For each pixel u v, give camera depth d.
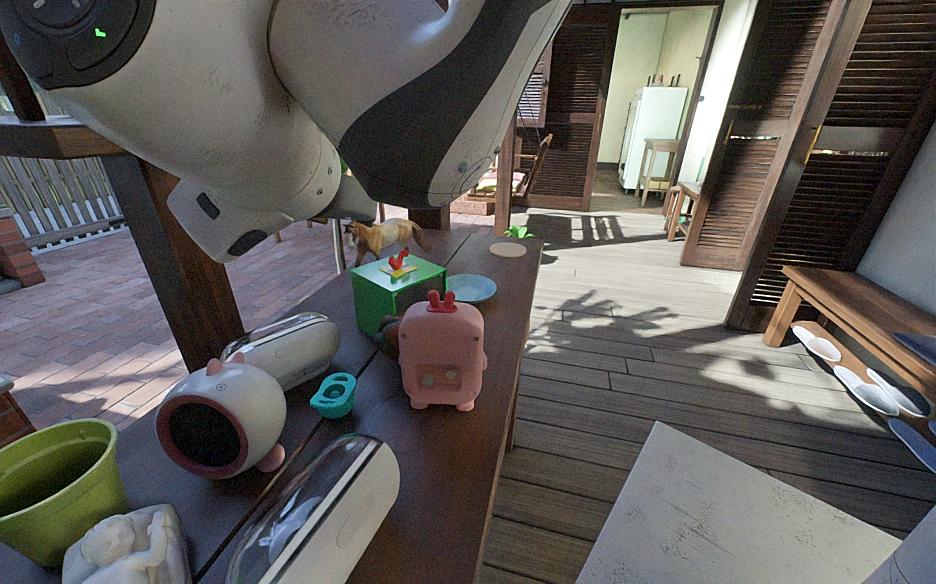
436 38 0.154
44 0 0.129
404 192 0.189
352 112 0.171
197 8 0.142
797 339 2.015
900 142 1.564
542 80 3.797
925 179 1.522
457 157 0.179
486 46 0.147
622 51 6.723
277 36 0.177
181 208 0.272
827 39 2.171
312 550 0.241
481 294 0.730
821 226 1.784
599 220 4.109
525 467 1.270
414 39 0.158
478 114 0.169
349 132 0.175
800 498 0.375
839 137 1.607
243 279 2.587
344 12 0.163
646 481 0.389
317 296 0.719
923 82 1.479
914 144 1.555
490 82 0.160
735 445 1.368
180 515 0.334
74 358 1.768
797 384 1.686
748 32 2.248
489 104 0.170
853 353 1.767
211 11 0.148
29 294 2.340
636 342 1.964
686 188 3.070
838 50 1.490
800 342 1.988
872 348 1.334
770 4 2.168
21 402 1.506
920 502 1.178
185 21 0.137
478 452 0.400
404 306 0.542
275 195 0.244
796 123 2.374
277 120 0.199
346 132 0.177
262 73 0.182
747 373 1.745
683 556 0.324
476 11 0.145
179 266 0.717
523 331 0.618
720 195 2.664
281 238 3.392
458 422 0.438
